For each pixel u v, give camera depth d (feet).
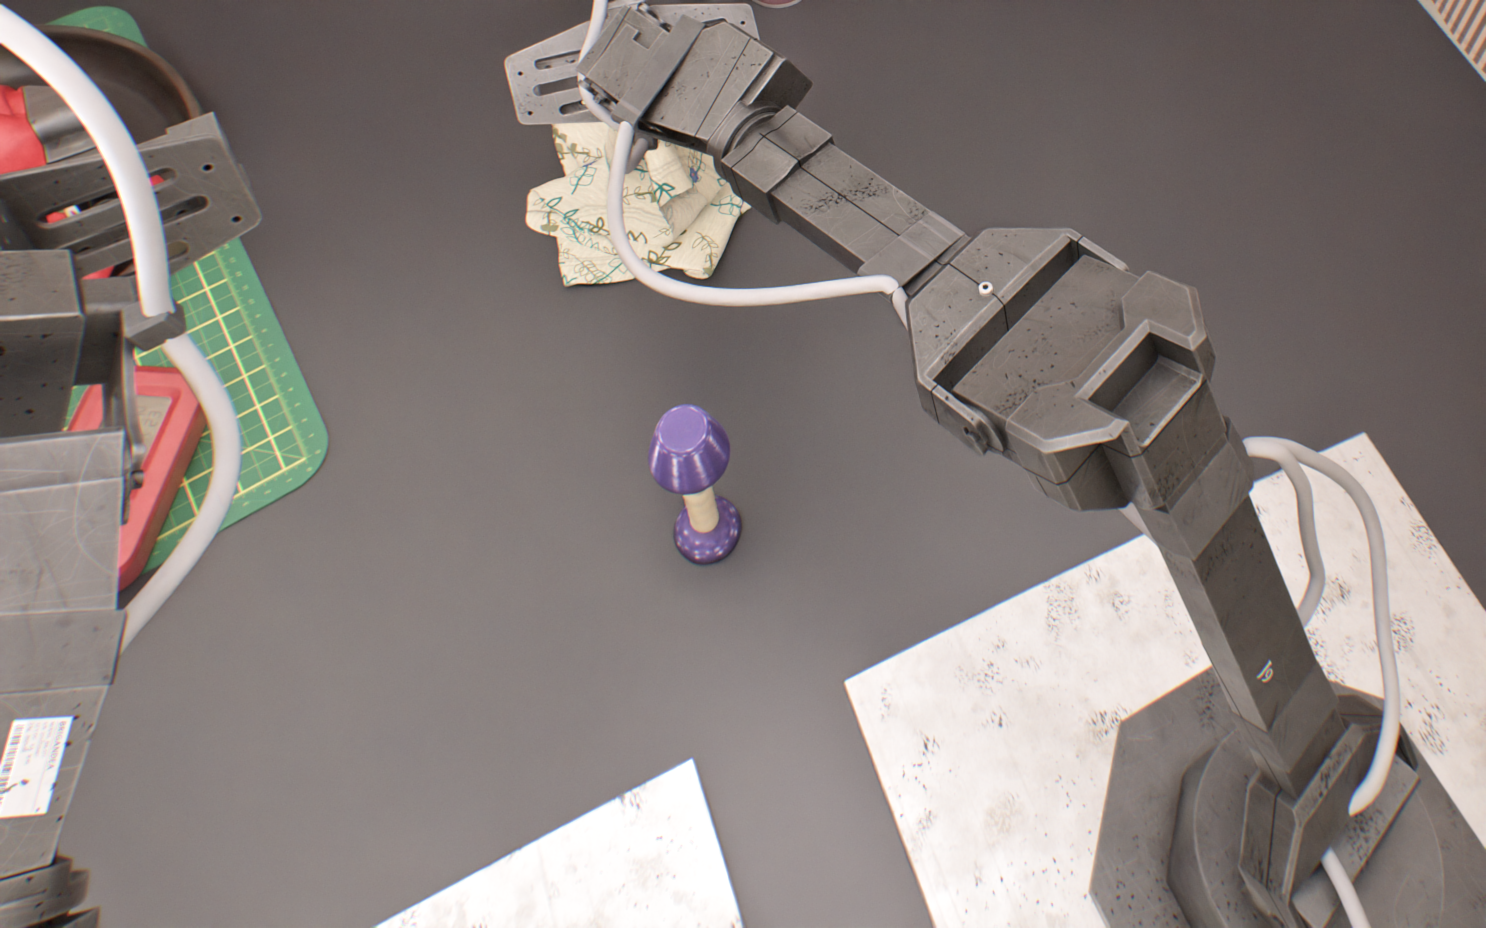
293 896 2.816
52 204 1.676
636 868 2.810
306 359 3.383
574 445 3.275
